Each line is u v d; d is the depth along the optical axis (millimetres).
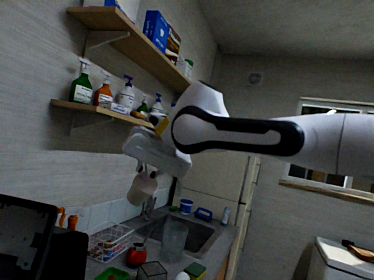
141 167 677
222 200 1808
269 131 394
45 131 819
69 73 865
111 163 1192
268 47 2304
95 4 815
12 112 709
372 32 1786
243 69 2575
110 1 828
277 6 1682
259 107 2497
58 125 863
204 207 1854
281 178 2388
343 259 1651
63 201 951
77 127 907
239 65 2592
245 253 2473
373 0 1479
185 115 456
